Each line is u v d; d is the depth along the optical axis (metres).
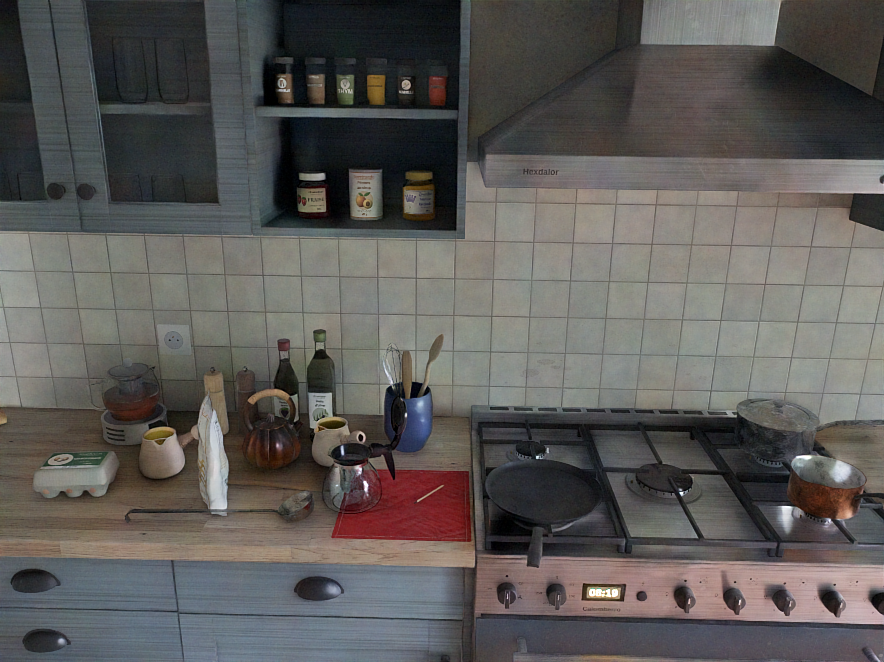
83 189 1.473
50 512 1.533
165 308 1.930
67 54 1.424
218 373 1.842
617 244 1.850
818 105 1.368
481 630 1.488
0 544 1.442
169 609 1.525
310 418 1.825
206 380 1.830
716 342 1.926
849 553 1.469
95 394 2.013
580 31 1.698
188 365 1.980
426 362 1.961
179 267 1.894
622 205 1.819
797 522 1.571
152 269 1.898
